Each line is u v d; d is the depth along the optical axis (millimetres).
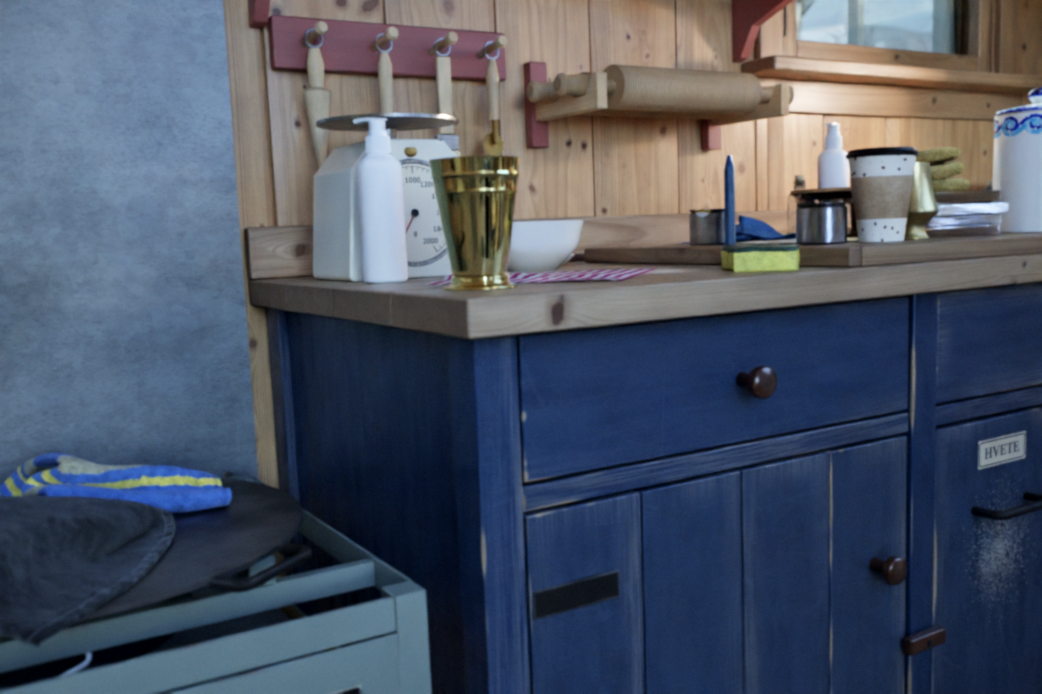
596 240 1618
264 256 1336
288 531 911
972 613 1277
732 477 1034
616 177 1665
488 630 891
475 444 871
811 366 1081
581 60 1607
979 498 1262
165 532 896
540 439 904
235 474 1343
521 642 910
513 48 1542
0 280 1175
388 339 1042
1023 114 1367
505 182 900
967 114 2110
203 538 899
